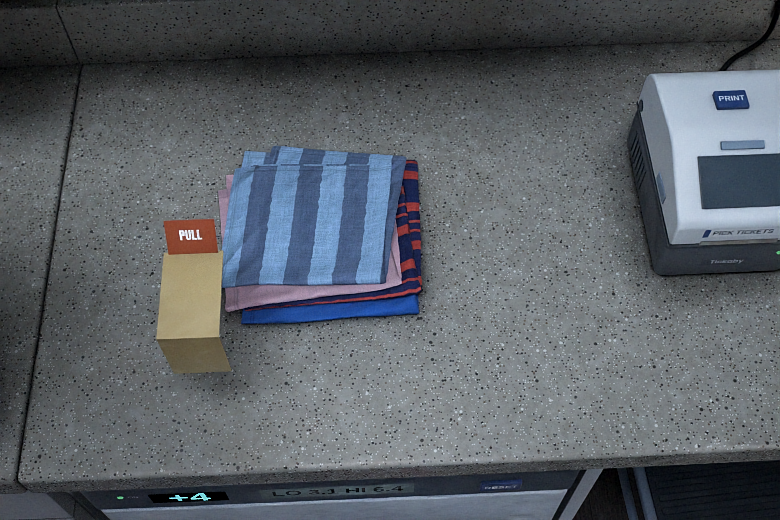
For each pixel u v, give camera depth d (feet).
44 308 3.010
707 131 2.804
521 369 2.893
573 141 3.322
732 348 2.923
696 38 3.528
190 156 3.300
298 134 3.344
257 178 3.206
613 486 5.735
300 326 2.970
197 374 2.890
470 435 2.789
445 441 2.780
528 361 2.906
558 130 3.347
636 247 3.106
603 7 3.370
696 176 2.778
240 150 3.311
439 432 2.794
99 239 3.133
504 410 2.827
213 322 2.406
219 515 3.235
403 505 3.223
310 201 3.135
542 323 2.970
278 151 3.298
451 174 3.255
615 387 2.861
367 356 2.917
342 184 3.172
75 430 2.803
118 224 3.162
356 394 2.855
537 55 3.521
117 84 3.464
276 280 2.975
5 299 3.023
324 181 3.180
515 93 3.431
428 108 3.399
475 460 2.755
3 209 3.195
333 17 3.356
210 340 2.402
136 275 3.064
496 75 3.474
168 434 2.795
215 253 2.507
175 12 3.301
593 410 2.825
